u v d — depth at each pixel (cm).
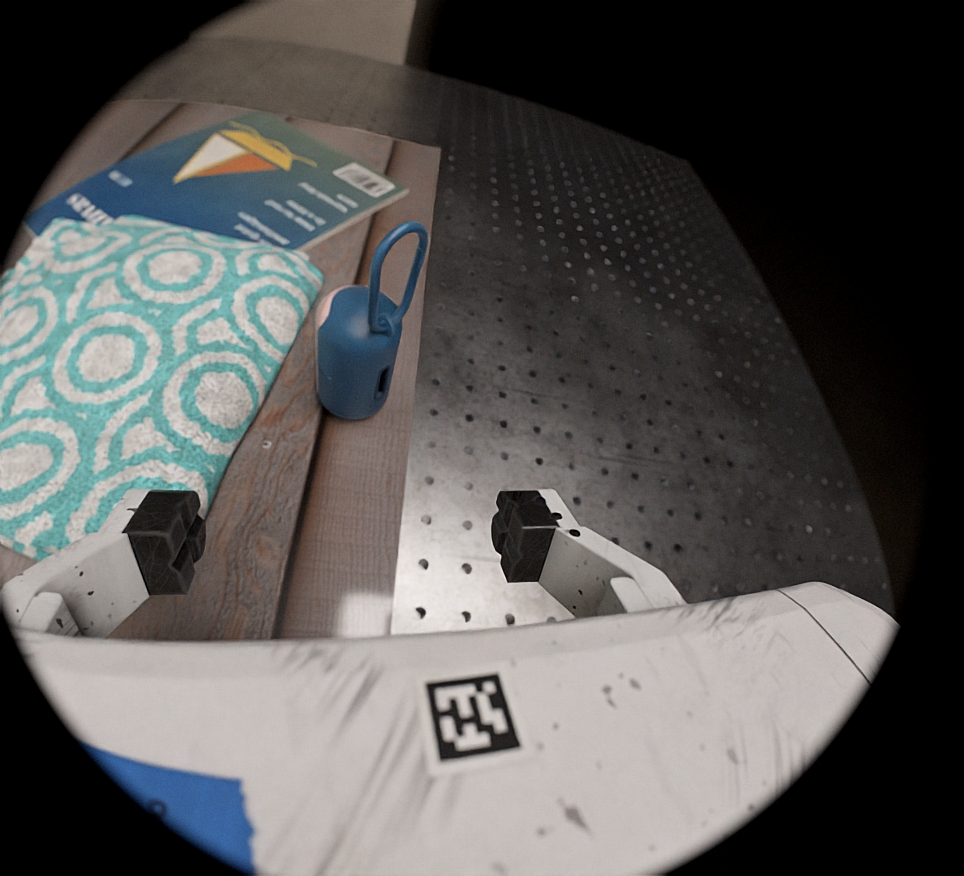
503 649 5.6
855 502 35.5
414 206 38.8
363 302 19.4
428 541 23.6
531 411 30.3
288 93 45.9
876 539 34.0
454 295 34.3
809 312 247.9
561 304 37.4
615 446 30.7
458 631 5.9
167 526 7.9
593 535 9.4
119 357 20.3
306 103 45.4
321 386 23.0
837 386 211.8
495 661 5.4
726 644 5.9
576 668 5.4
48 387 18.5
